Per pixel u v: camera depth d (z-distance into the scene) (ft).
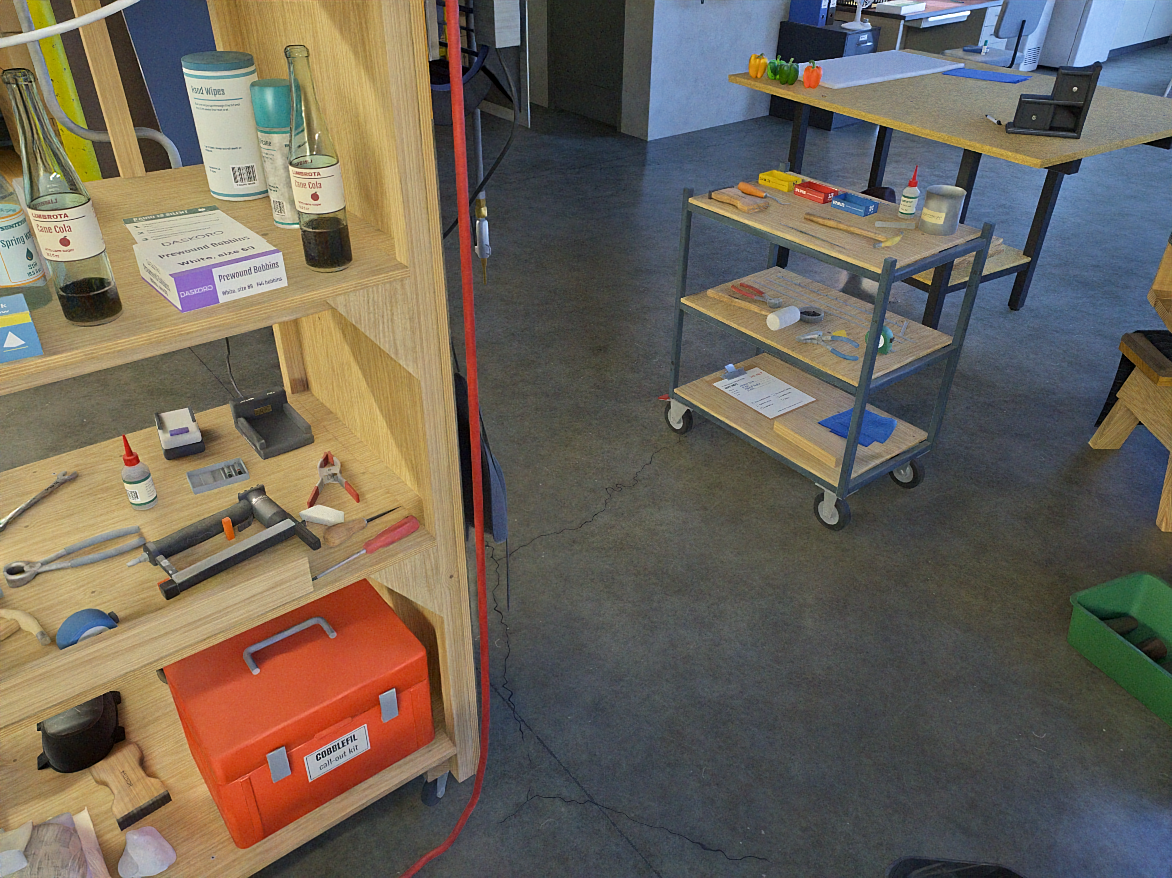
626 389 11.633
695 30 21.071
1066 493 9.811
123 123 5.162
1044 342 12.817
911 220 8.596
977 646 7.913
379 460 5.778
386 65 3.779
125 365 12.054
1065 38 27.661
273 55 5.012
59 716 6.040
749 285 9.910
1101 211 17.429
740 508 9.534
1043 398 11.507
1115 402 10.135
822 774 6.802
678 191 18.436
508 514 9.416
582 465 10.180
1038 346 12.713
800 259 15.393
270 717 5.260
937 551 8.977
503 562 8.779
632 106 21.667
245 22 5.174
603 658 7.745
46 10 12.799
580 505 9.555
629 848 6.287
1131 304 13.890
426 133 3.998
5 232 3.599
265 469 5.686
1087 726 7.216
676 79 21.356
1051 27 27.868
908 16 21.560
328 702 5.362
